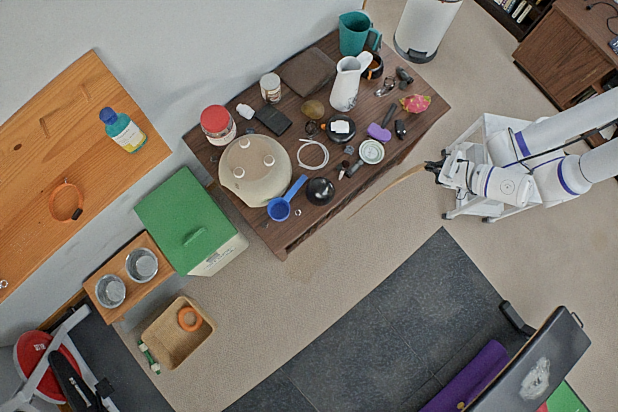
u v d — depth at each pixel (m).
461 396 1.643
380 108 1.378
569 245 1.940
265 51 1.289
